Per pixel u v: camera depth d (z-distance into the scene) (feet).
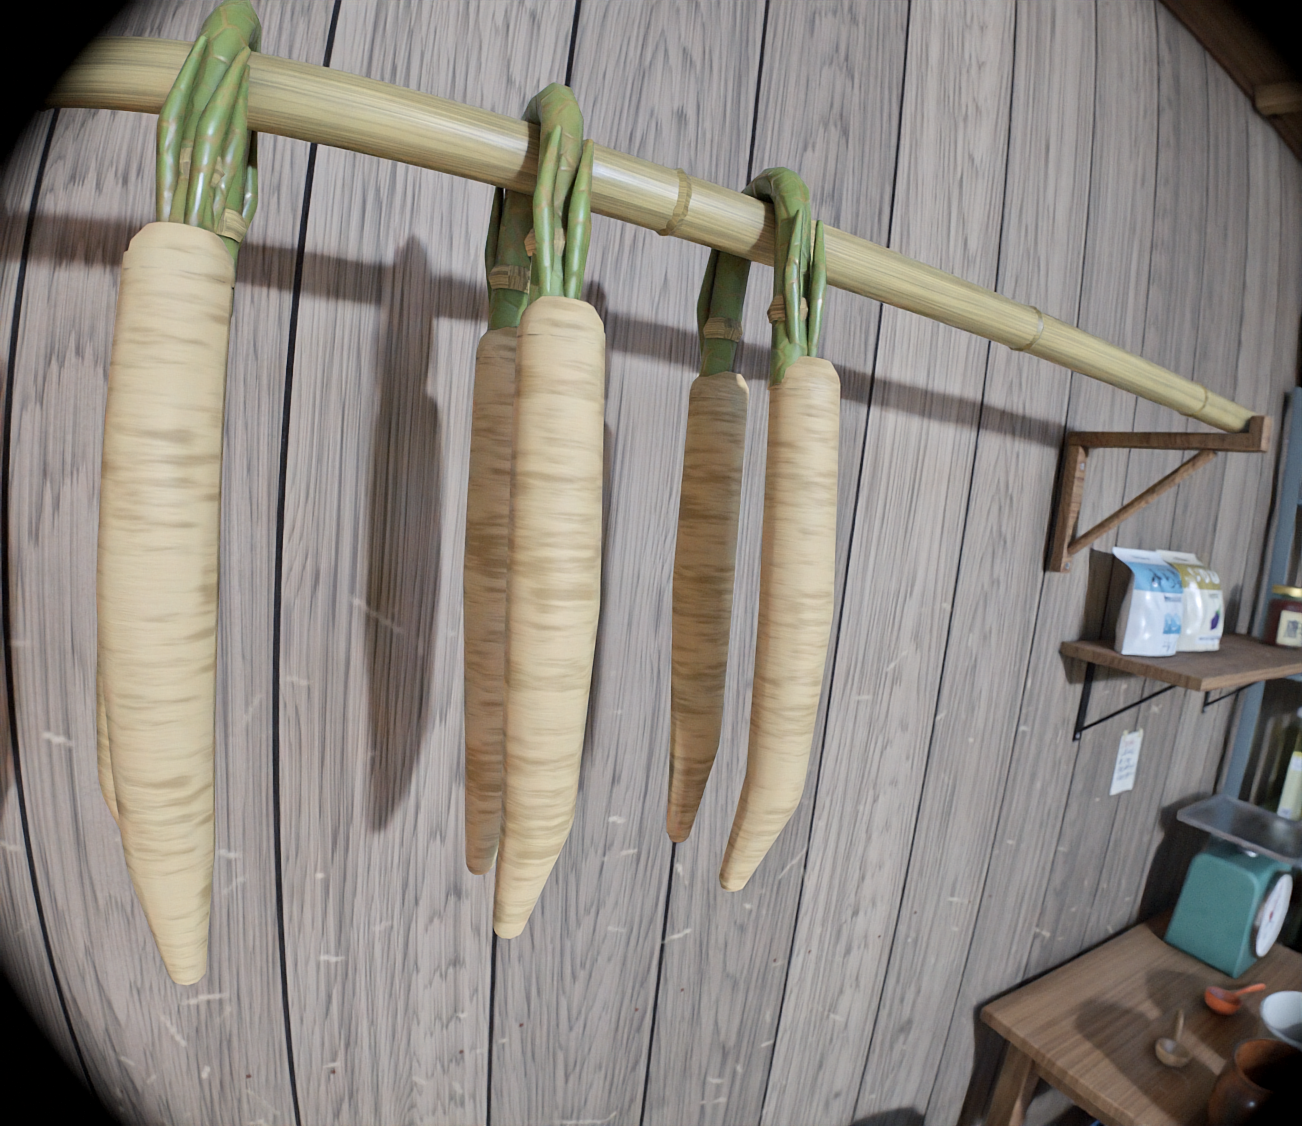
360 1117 1.931
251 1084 1.755
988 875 3.299
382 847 1.860
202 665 0.812
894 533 2.611
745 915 2.550
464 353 1.773
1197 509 3.806
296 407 1.603
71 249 1.312
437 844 1.936
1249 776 4.999
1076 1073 2.930
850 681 2.619
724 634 1.509
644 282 1.979
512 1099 2.185
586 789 2.142
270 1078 1.781
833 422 1.204
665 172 1.144
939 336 2.572
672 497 2.130
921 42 2.333
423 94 0.952
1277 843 3.648
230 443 1.545
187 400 0.748
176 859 0.819
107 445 0.732
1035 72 2.645
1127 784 3.872
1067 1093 3.104
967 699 2.981
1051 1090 4.238
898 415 2.530
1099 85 2.868
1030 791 3.354
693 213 1.181
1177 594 3.094
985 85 2.514
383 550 1.752
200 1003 1.666
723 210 1.200
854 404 2.421
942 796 3.006
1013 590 3.021
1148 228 3.186
